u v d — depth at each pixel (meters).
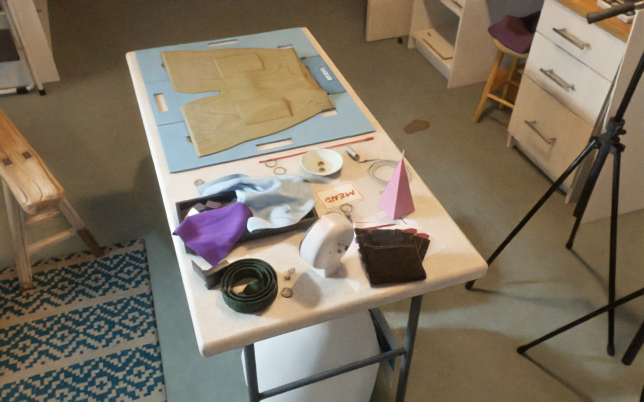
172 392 1.860
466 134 2.900
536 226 2.422
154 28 3.716
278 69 1.861
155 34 3.658
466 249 1.300
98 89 3.178
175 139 1.586
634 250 2.330
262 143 1.578
